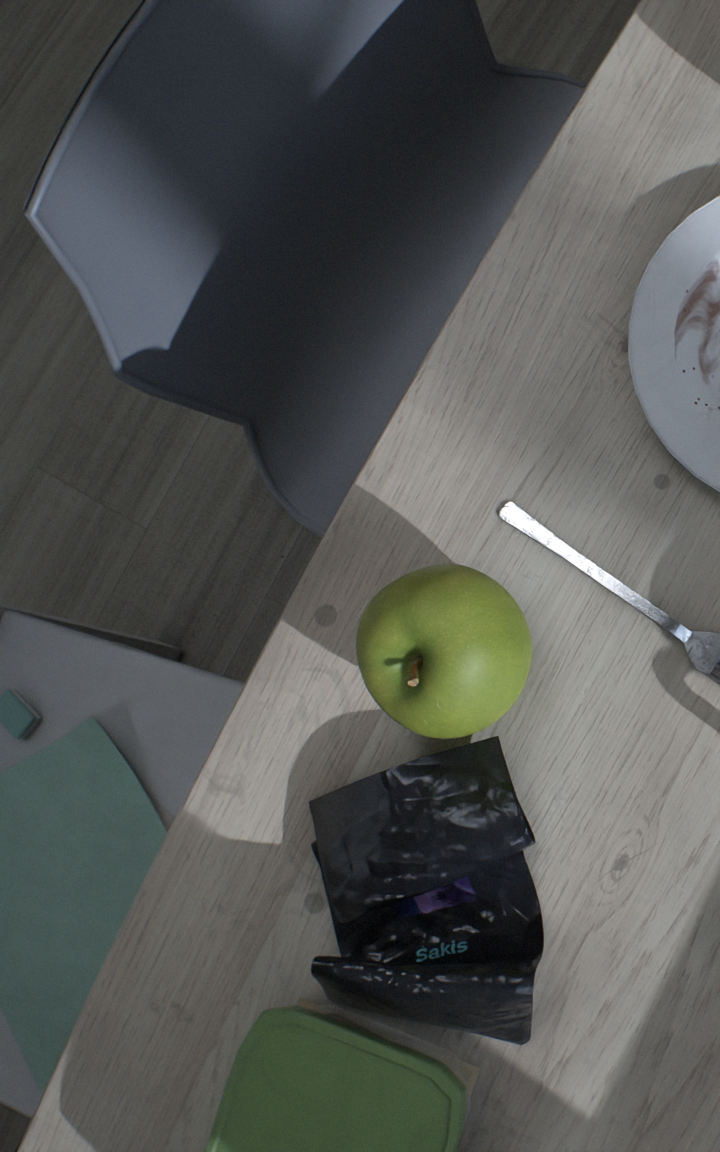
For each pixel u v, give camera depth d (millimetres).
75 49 1555
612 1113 655
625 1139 653
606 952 668
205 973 664
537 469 708
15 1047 927
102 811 956
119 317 781
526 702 688
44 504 1458
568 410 713
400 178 994
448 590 606
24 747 964
